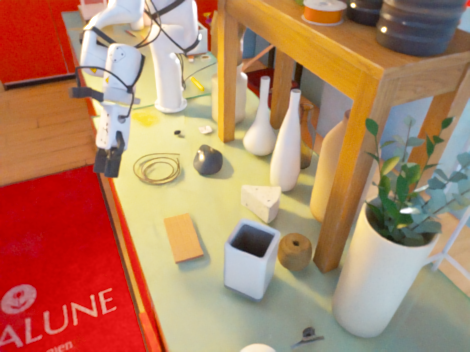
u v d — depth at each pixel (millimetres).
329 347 738
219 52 1089
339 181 709
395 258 582
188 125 1363
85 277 1879
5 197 2311
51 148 2732
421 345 746
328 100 2758
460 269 805
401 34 559
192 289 831
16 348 1595
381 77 538
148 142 1271
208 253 911
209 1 3720
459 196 494
